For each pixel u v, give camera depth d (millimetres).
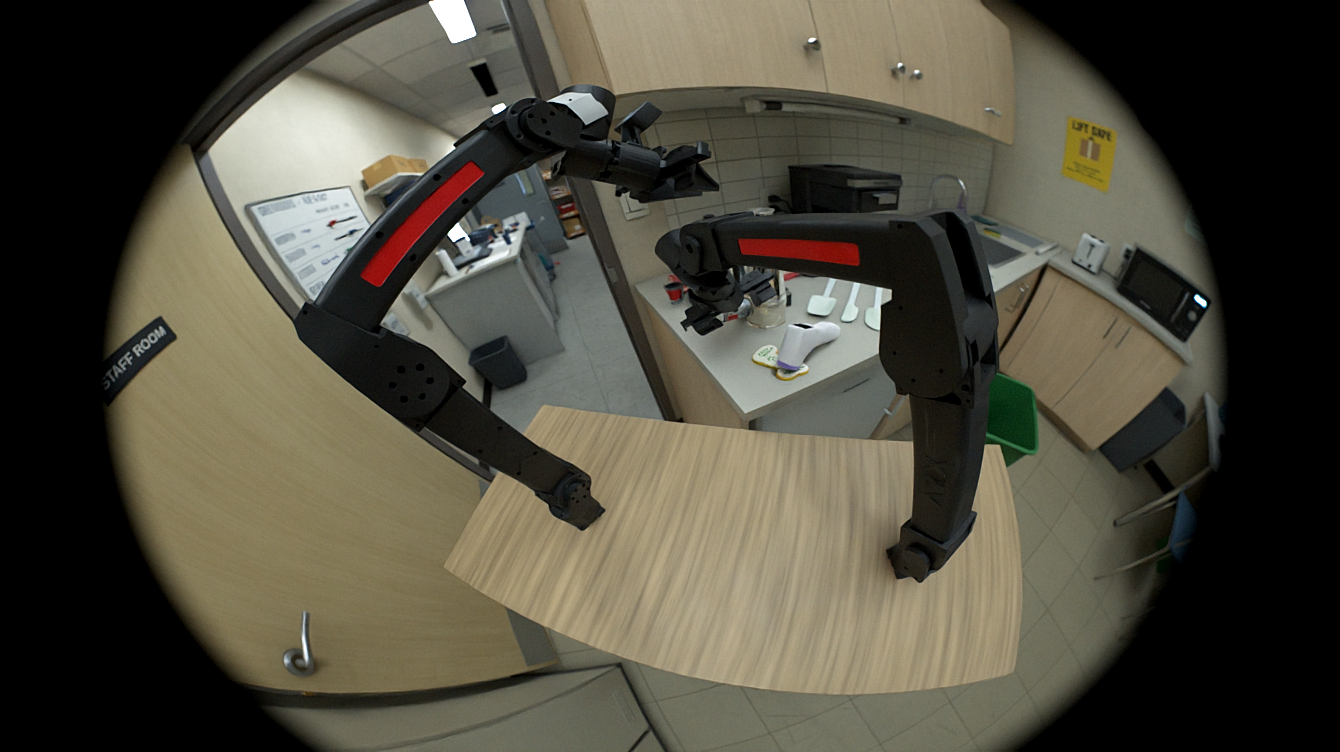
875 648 205
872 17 196
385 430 810
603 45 243
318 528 366
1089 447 695
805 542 345
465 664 432
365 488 590
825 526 355
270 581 170
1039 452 880
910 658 175
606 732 339
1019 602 157
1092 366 627
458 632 518
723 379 545
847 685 176
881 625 226
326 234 743
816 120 645
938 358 130
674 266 383
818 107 464
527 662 622
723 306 432
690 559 361
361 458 636
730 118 605
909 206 998
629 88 315
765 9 209
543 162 4230
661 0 184
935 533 195
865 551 311
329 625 219
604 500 455
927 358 137
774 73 329
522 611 321
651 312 940
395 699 212
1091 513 506
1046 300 801
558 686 463
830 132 685
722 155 688
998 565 216
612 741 316
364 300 135
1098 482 574
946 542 186
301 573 250
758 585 315
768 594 303
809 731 393
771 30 250
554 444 559
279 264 507
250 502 226
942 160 836
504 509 464
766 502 404
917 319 132
